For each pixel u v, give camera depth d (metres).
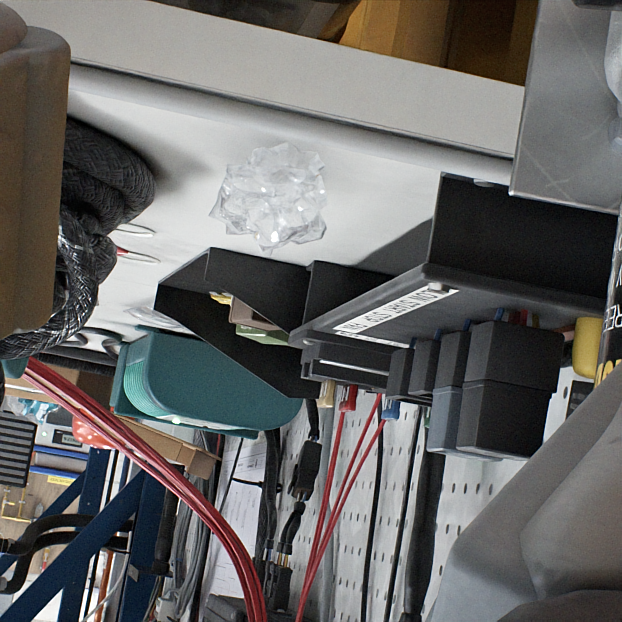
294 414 1.250
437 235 0.549
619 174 0.349
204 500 1.212
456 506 0.948
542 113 0.350
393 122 0.515
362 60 0.515
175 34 0.504
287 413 1.248
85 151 0.575
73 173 0.589
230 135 0.559
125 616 2.438
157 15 0.504
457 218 0.551
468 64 1.569
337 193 0.624
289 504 1.509
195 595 1.958
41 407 2.076
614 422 0.057
